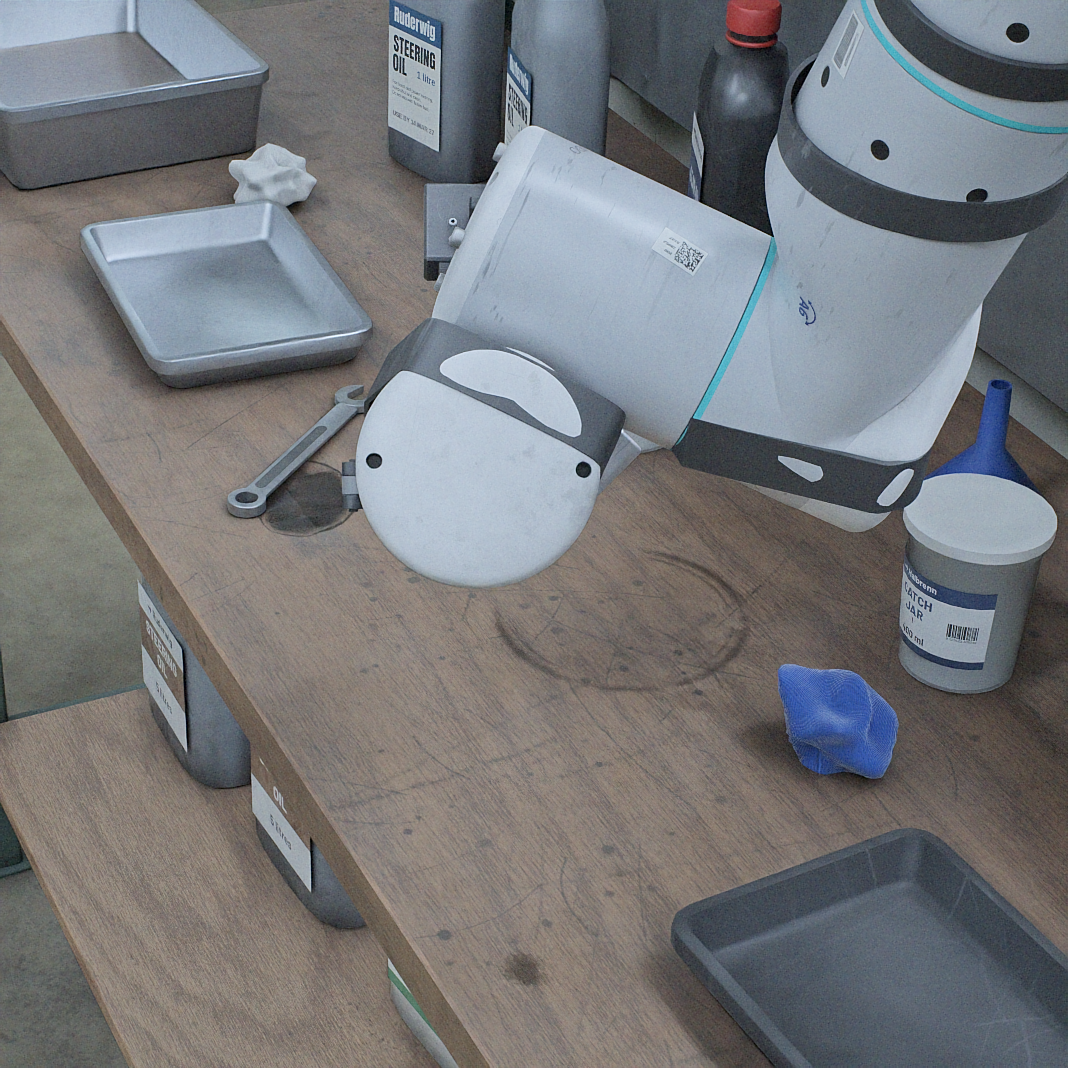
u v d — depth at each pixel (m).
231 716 2.319
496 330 0.970
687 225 0.969
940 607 1.331
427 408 0.935
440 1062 2.052
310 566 1.448
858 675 1.298
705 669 1.374
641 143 2.016
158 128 1.909
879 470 0.964
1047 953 1.137
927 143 0.851
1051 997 1.136
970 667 1.348
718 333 0.957
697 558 1.473
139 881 2.247
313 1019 2.102
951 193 0.863
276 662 1.363
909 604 1.353
